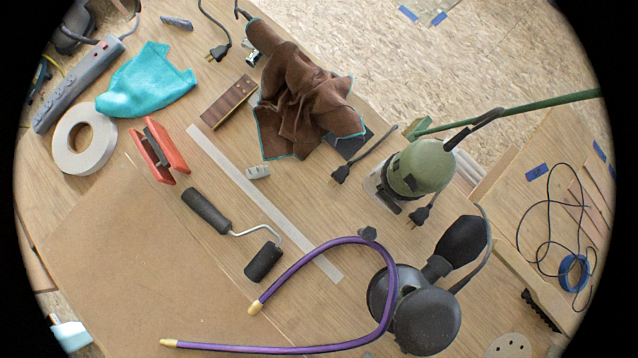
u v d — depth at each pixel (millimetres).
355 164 514
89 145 500
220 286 474
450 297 342
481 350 458
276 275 483
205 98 536
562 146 583
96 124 506
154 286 474
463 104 1447
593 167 569
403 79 1469
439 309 331
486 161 1391
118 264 479
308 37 1511
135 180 505
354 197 504
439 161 311
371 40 1508
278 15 1536
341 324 469
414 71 1478
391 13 1540
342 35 1513
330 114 464
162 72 544
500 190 567
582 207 549
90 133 526
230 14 569
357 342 426
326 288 479
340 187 507
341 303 475
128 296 470
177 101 536
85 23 1428
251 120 529
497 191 566
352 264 485
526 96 1459
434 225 496
